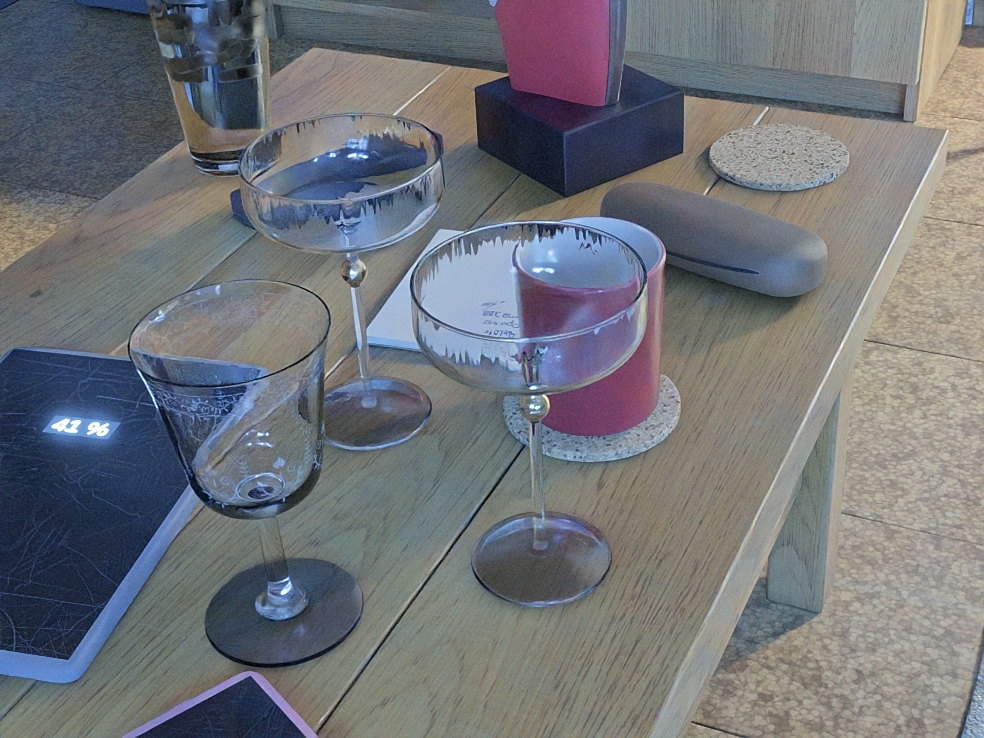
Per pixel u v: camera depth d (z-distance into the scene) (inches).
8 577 29.84
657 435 32.94
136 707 27.38
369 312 38.27
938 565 54.00
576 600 29.09
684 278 38.84
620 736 26.20
